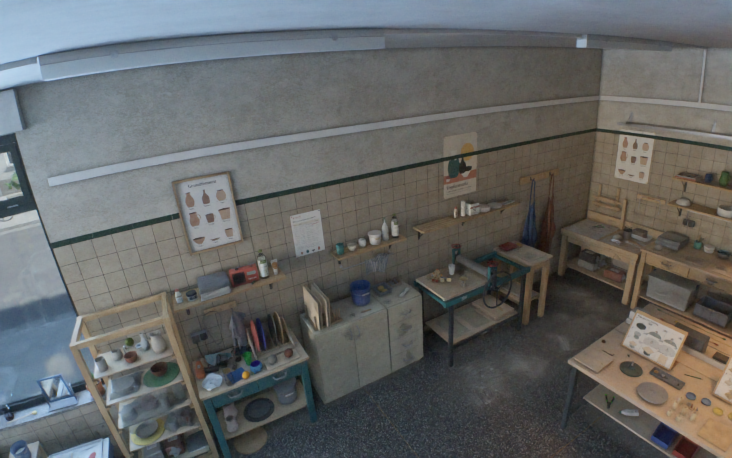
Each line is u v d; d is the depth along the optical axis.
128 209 2.883
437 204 4.435
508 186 4.947
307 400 3.633
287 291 3.794
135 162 2.794
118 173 2.776
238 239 3.393
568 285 5.725
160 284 3.168
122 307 2.989
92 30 1.086
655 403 2.584
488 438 3.432
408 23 1.859
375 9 1.389
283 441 3.563
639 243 5.079
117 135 2.699
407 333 4.161
